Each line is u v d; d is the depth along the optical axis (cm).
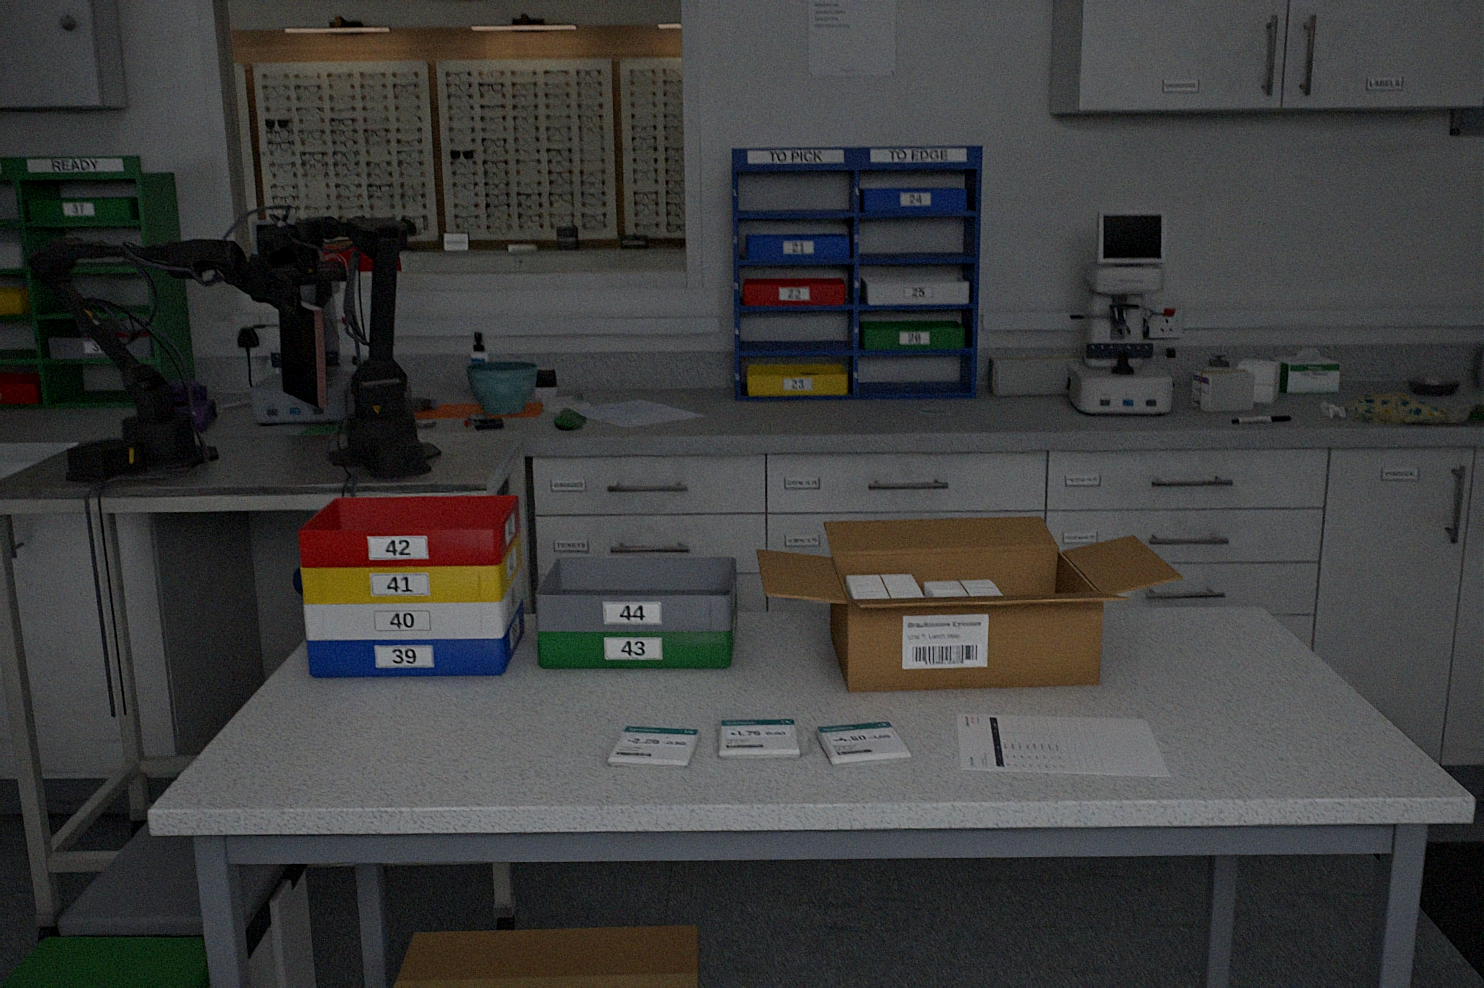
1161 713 159.4
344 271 292.7
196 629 330.2
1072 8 318.0
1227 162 347.5
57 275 263.3
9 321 353.7
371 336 263.6
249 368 353.5
